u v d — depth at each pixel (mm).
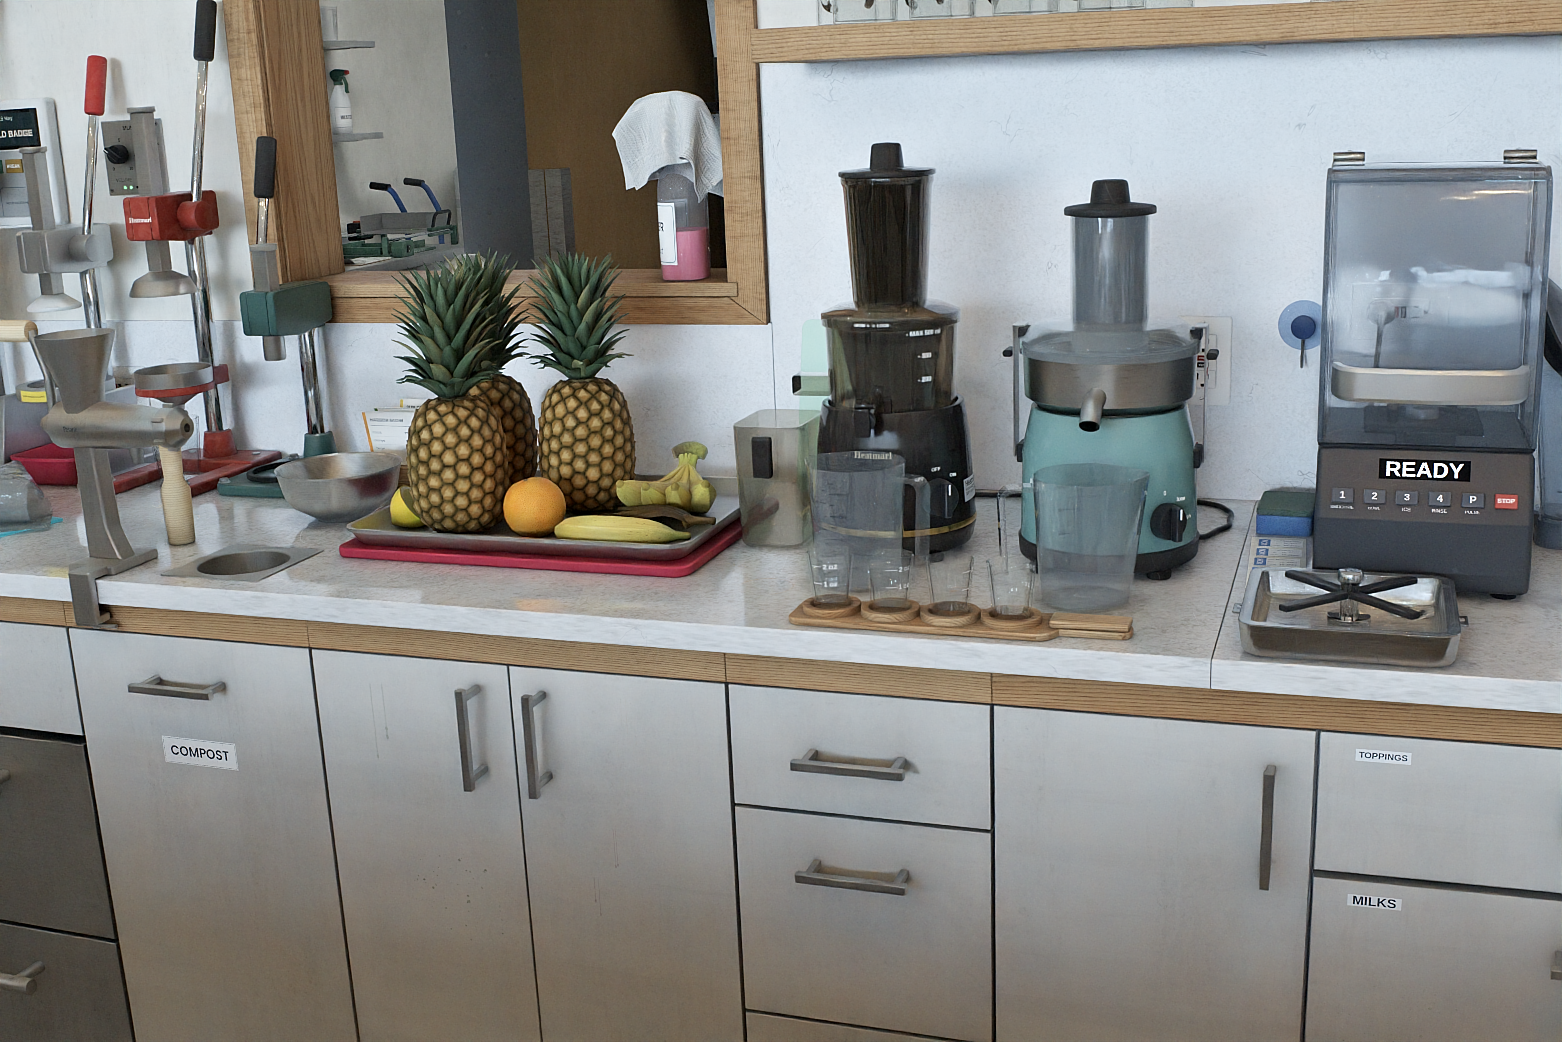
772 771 1777
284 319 2390
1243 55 2012
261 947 2082
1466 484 1690
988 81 2121
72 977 2211
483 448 2028
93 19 2553
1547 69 1905
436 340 2001
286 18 2507
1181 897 1660
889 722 1717
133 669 2038
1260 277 2071
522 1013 1971
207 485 2436
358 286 2491
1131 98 2068
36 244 2473
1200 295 2100
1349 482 1727
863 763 1739
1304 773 1587
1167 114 2059
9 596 2077
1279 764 1593
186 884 2098
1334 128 1999
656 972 1892
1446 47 1935
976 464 2253
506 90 4304
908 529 1907
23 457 2524
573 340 2081
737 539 2054
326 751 1969
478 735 1891
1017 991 1746
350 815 1981
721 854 1824
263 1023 2115
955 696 1686
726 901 1837
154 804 2082
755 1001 1857
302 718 1969
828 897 1793
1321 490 1734
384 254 6307
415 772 1933
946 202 2177
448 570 1977
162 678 2025
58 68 2597
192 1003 2148
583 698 1832
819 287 2263
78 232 2527
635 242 4238
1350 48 1970
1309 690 1545
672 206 2303
